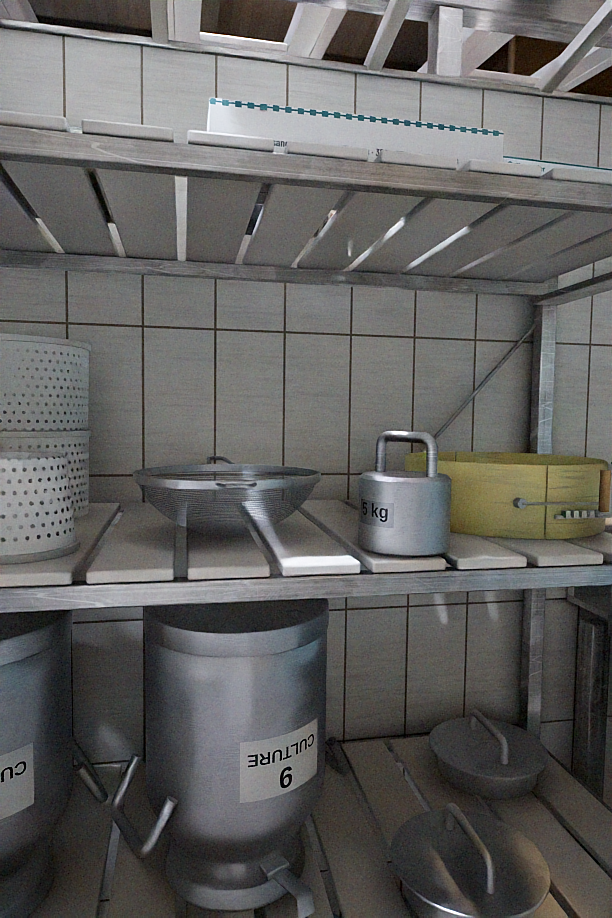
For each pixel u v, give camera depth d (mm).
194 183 658
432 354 1144
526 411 1190
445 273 1052
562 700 1248
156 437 1057
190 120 1033
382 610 1159
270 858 749
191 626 704
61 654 731
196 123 1035
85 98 999
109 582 572
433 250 931
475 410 1169
